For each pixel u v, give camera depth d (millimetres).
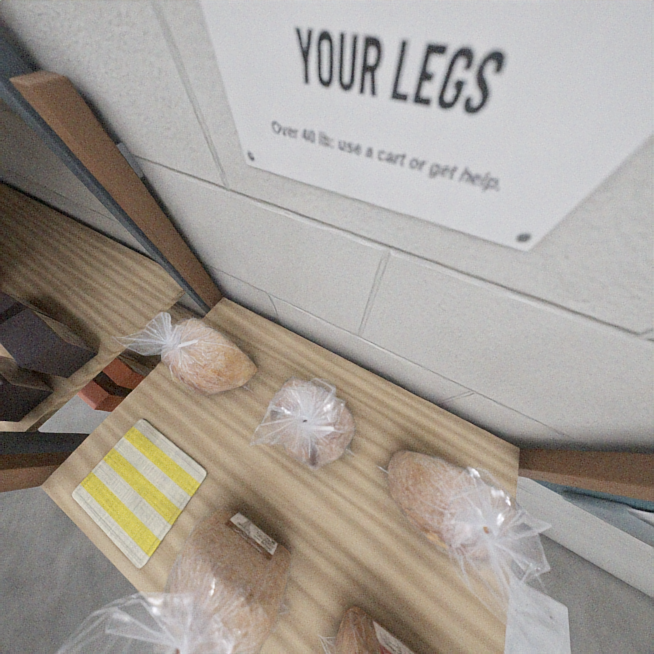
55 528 1152
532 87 97
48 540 1129
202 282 472
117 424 400
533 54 90
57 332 421
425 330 275
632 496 253
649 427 220
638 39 78
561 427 296
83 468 366
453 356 290
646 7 74
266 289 417
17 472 319
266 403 420
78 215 675
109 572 1073
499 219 142
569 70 89
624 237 121
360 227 202
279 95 148
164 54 166
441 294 217
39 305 531
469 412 403
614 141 97
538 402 278
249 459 374
